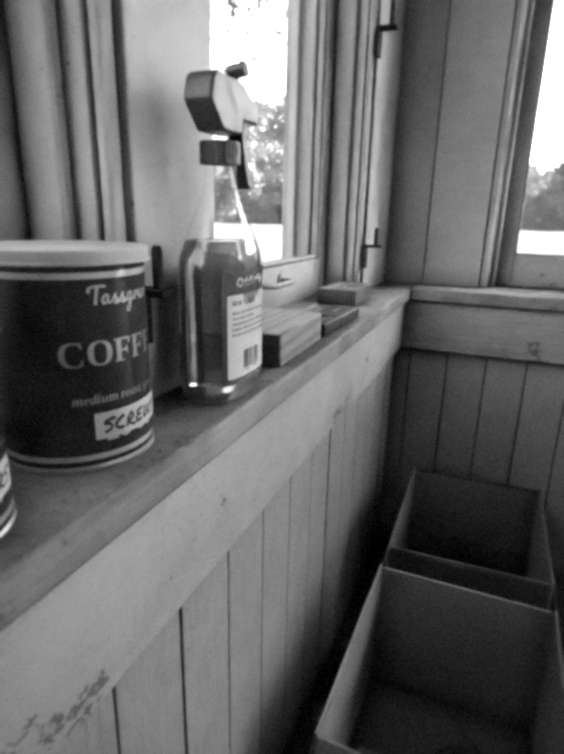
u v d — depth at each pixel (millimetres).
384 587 971
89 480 336
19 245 354
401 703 989
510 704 934
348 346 788
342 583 1130
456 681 966
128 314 340
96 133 398
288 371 577
